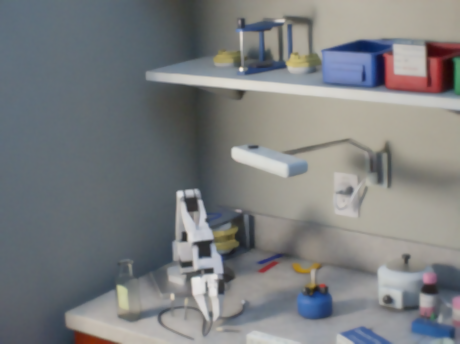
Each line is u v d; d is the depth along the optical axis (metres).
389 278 2.371
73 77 2.452
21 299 2.404
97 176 2.560
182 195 2.433
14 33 2.289
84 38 2.465
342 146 2.589
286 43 2.616
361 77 2.234
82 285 2.564
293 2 2.575
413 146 2.469
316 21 2.548
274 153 2.327
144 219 2.724
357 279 2.567
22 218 2.376
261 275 2.622
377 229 2.585
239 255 2.771
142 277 2.644
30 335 2.441
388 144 2.508
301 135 2.655
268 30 2.479
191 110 2.827
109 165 2.590
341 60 2.263
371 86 2.237
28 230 2.395
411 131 2.462
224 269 2.385
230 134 2.794
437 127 2.419
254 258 2.744
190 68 2.582
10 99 2.303
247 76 2.438
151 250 2.762
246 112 2.744
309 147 2.388
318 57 2.457
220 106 2.792
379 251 2.575
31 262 2.415
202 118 2.839
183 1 2.743
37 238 2.421
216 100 2.795
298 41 2.593
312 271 2.347
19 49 2.306
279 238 2.754
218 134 2.819
